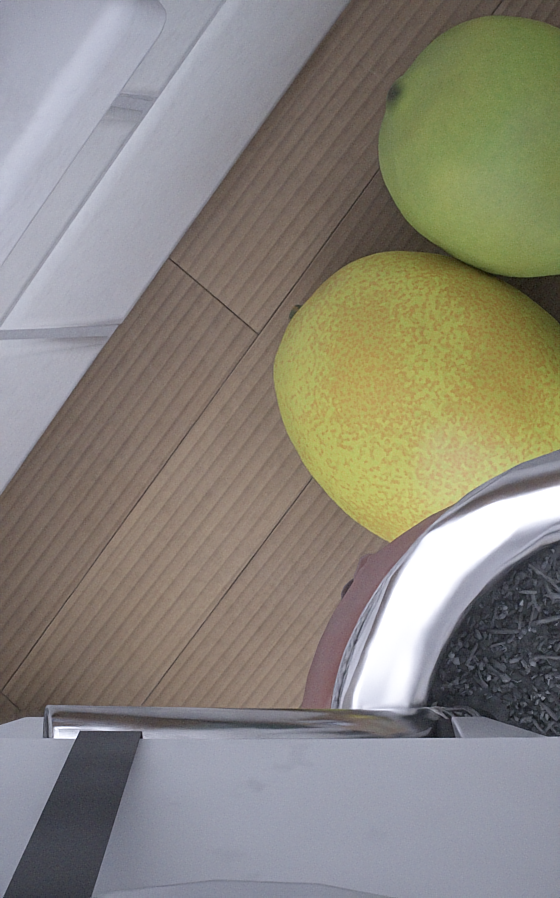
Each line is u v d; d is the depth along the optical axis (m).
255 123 0.654
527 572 0.304
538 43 0.578
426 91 0.582
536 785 0.217
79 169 0.580
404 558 0.296
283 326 0.665
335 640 0.327
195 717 0.254
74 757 0.217
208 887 0.141
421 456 0.579
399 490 0.585
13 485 0.701
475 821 0.208
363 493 0.593
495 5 0.636
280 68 0.640
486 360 0.579
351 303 0.593
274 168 0.663
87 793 0.200
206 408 0.676
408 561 0.295
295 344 0.602
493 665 0.302
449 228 0.584
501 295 0.592
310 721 0.260
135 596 0.688
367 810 0.211
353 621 0.321
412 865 0.198
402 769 0.222
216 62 0.602
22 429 0.675
